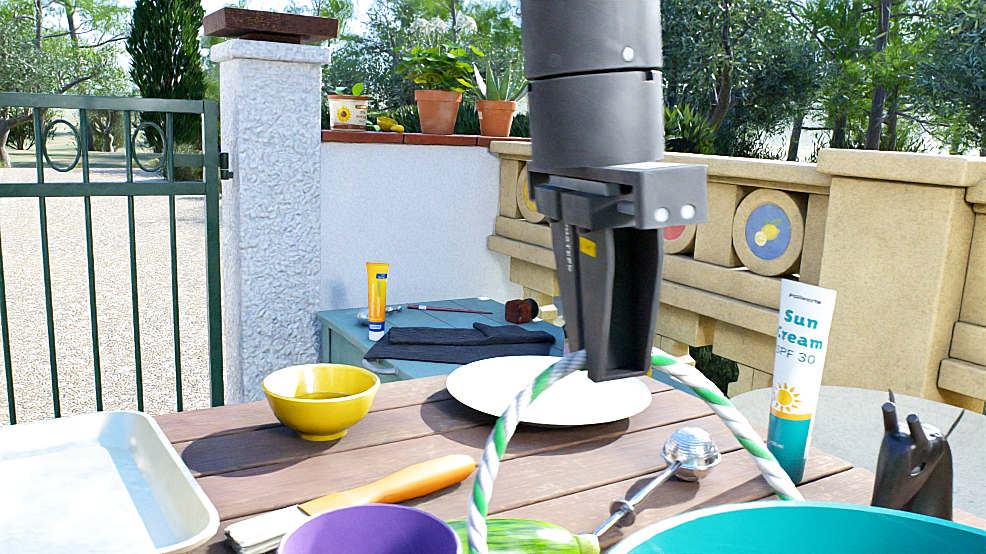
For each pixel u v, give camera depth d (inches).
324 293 80.03
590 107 11.99
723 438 28.10
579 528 21.26
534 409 29.48
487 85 86.24
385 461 24.91
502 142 83.31
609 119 12.01
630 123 12.10
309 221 77.20
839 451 40.61
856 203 47.29
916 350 44.59
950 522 6.39
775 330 54.64
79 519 20.21
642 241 12.72
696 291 61.14
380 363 63.51
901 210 44.83
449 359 62.58
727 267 59.90
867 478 25.16
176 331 74.33
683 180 10.48
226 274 80.33
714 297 59.43
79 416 24.98
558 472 24.72
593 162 12.16
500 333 67.75
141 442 24.66
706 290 61.22
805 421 23.90
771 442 24.56
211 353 76.17
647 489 22.18
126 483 22.36
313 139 75.81
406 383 32.51
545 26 12.03
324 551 13.62
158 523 20.26
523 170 83.12
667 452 24.18
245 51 70.19
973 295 44.04
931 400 45.13
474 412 29.56
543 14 12.01
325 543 13.62
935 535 6.43
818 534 6.69
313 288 78.77
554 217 13.58
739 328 59.49
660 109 12.60
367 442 26.32
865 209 46.80
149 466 23.21
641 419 29.61
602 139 12.07
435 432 27.54
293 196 75.86
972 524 22.25
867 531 6.62
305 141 75.44
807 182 51.26
